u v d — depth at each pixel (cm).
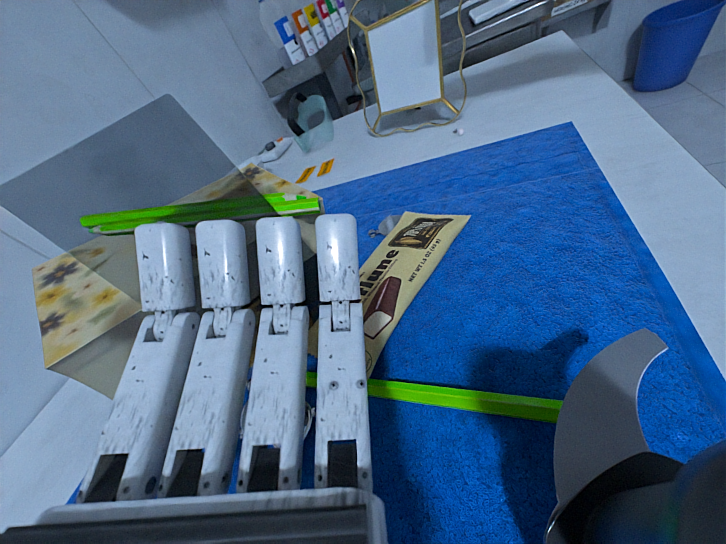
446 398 13.8
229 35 60.1
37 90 32.9
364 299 18.1
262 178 23.2
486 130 32.0
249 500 5.7
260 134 66.3
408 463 13.5
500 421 13.1
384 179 33.3
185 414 7.4
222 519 5.1
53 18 34.7
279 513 5.3
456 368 15.5
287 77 61.4
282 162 56.0
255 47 67.1
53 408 30.1
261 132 66.7
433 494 12.3
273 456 7.2
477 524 11.2
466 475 12.3
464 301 18.1
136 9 43.5
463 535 11.1
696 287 13.8
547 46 40.8
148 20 45.0
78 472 22.4
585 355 13.5
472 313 17.3
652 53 147.9
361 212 30.4
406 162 34.7
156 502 5.7
